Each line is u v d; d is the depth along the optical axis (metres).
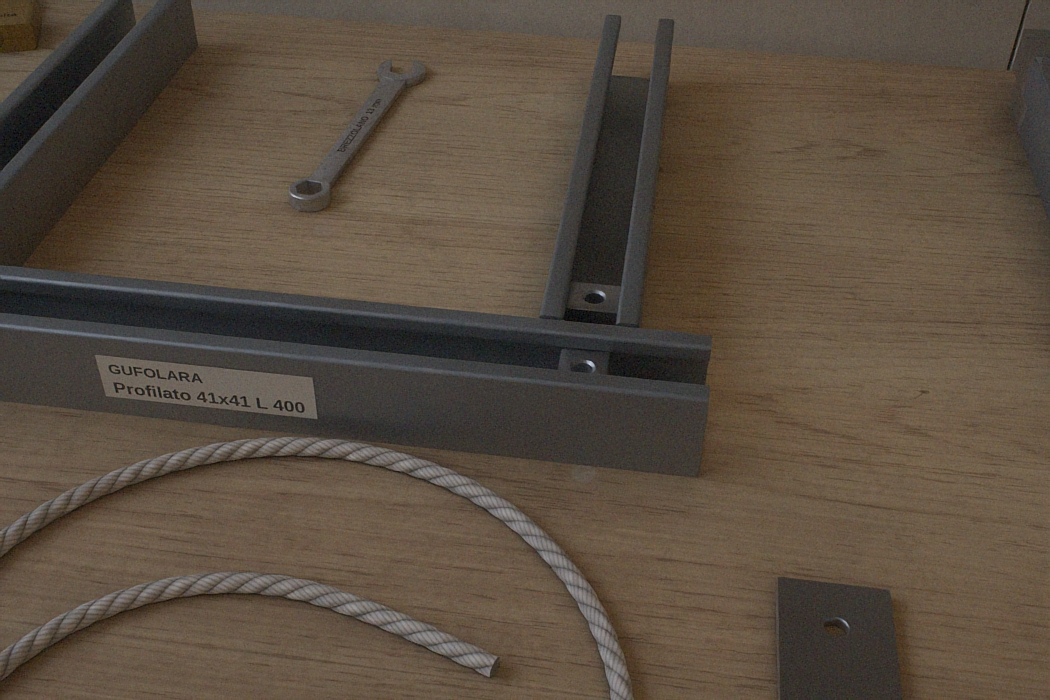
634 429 0.477
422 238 0.617
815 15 0.783
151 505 0.472
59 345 0.492
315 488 0.481
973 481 0.490
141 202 0.639
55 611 0.432
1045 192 0.649
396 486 0.482
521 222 0.630
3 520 0.465
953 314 0.575
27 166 0.589
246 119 0.709
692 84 0.752
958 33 0.777
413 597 0.440
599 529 0.467
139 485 0.481
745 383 0.534
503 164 0.674
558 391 0.470
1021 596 0.445
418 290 0.583
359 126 0.694
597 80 0.664
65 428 0.505
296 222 0.627
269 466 0.490
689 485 0.485
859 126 0.714
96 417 0.511
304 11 0.831
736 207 0.644
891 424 0.515
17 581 0.442
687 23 0.798
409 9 0.819
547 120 0.714
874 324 0.568
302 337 0.523
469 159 0.678
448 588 0.443
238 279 0.588
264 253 0.605
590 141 0.612
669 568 0.452
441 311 0.502
